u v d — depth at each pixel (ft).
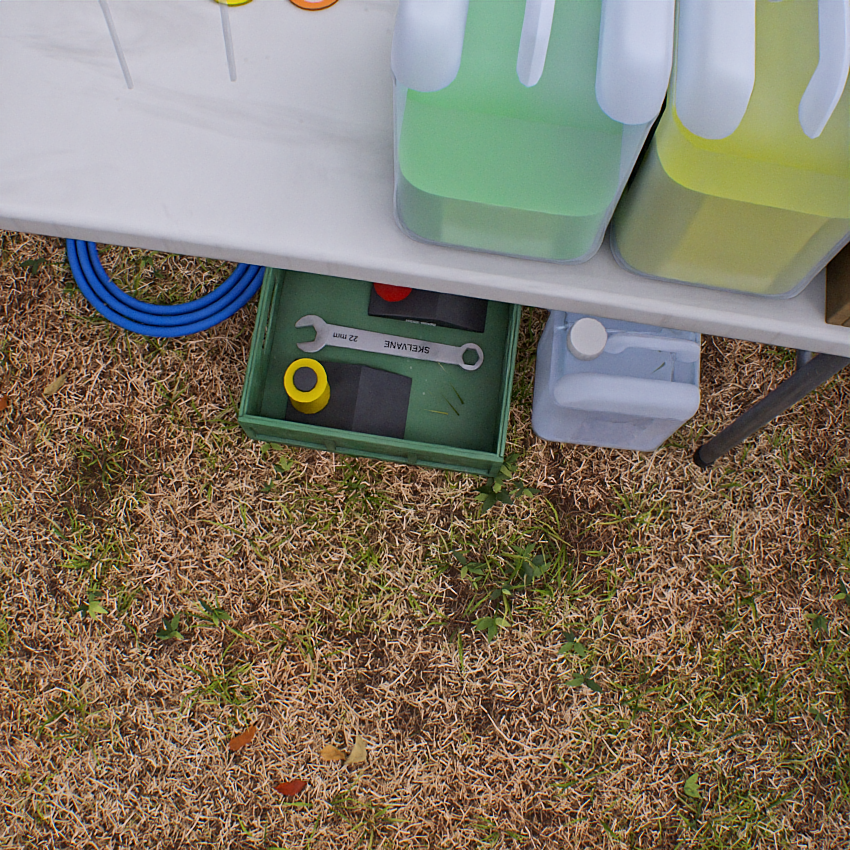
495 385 4.742
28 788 4.287
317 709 4.413
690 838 4.301
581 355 4.024
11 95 2.451
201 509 4.634
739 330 2.374
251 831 4.273
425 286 2.422
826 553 4.633
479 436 4.681
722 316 2.342
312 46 2.495
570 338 4.034
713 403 4.803
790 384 3.489
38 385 4.760
